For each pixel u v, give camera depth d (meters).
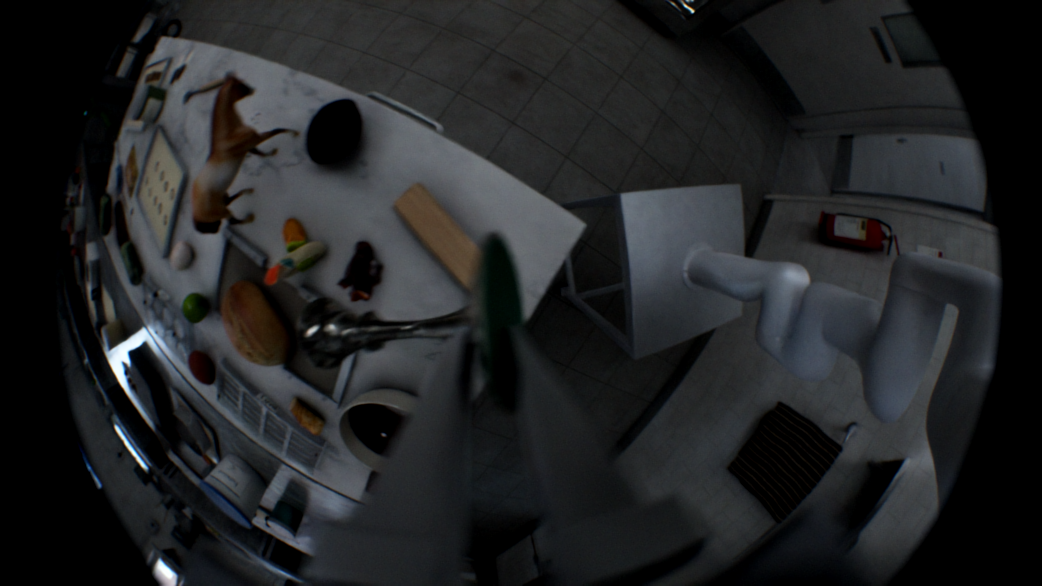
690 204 0.572
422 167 0.305
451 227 0.289
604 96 1.142
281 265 0.221
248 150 0.186
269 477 0.366
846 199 0.781
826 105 0.871
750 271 0.412
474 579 1.457
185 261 0.221
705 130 1.264
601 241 1.311
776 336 0.346
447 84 1.019
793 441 0.643
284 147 0.256
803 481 0.493
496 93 1.068
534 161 1.173
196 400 0.288
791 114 1.247
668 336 0.644
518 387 0.081
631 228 0.560
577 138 1.177
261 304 0.258
